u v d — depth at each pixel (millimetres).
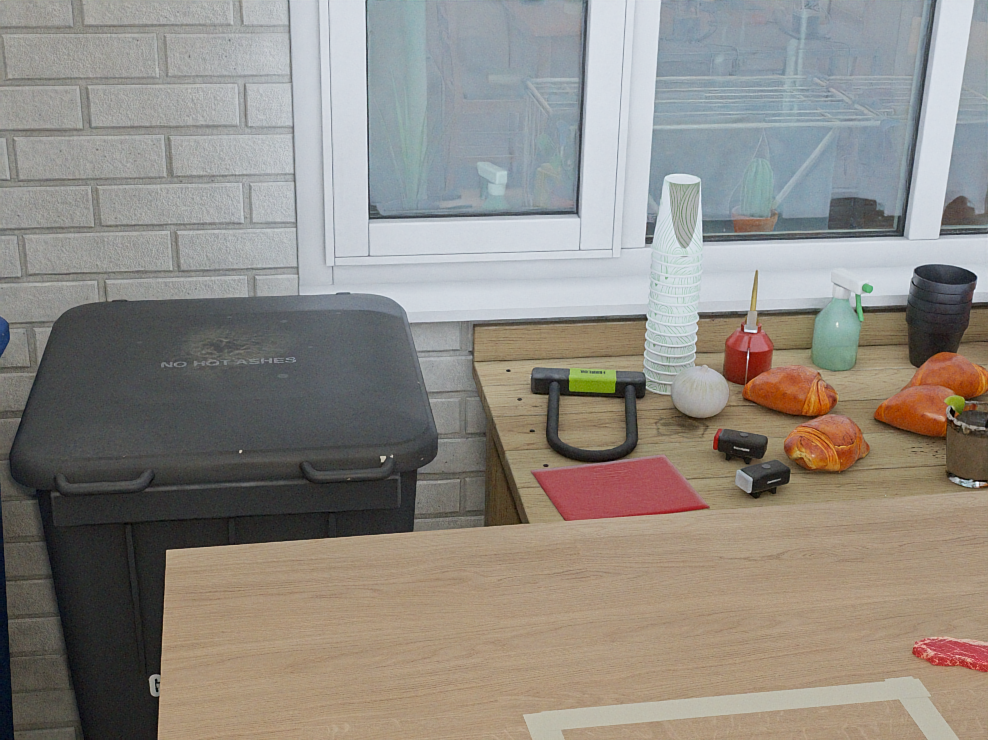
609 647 1453
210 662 1415
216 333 1991
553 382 2222
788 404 2166
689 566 1599
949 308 2294
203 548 1612
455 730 1327
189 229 2221
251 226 2234
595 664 1426
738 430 2139
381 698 1368
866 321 2428
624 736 1324
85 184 2170
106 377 1852
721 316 2395
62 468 1672
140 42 2097
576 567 1592
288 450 1712
